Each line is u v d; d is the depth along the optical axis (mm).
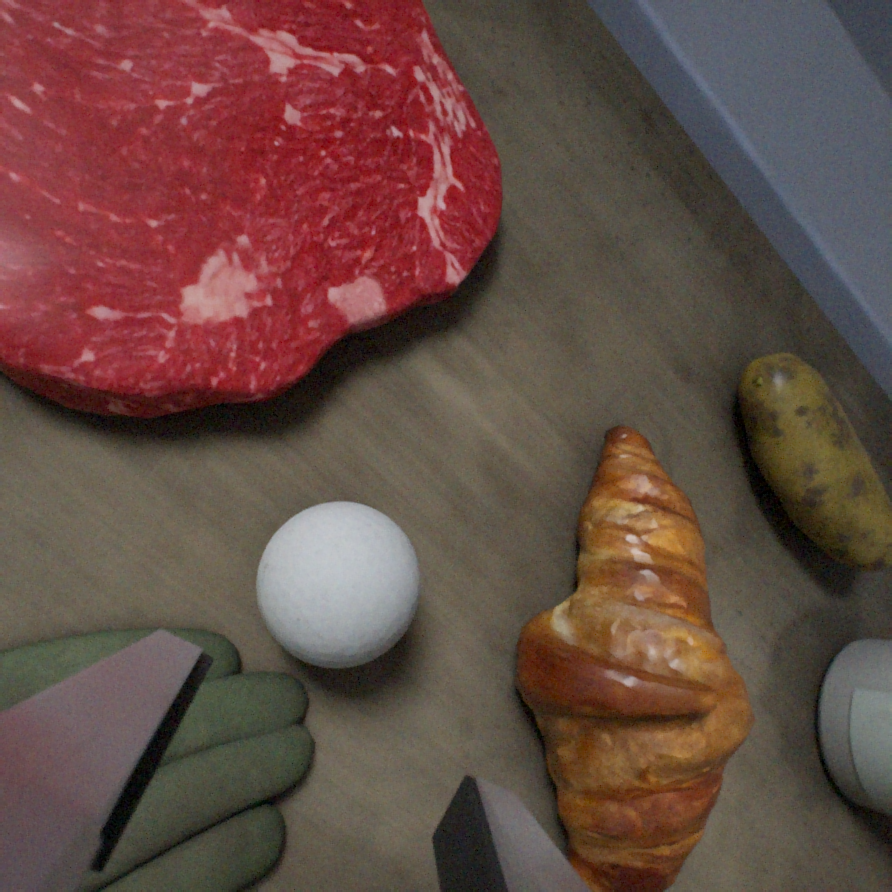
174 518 197
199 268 191
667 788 212
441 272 228
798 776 302
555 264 273
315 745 208
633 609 220
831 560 330
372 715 217
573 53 291
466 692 233
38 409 185
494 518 246
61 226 177
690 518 243
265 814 193
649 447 261
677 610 223
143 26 192
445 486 238
